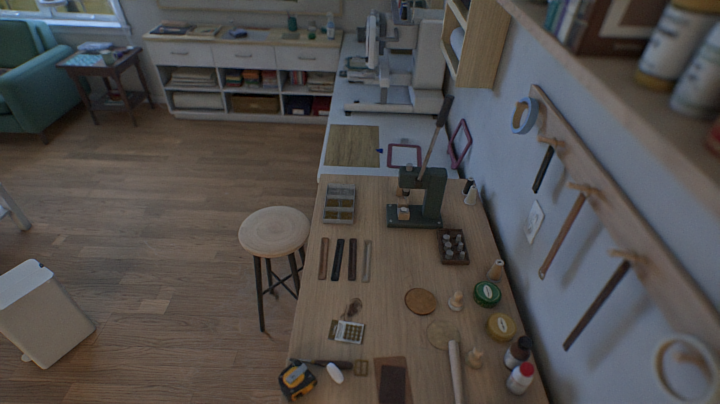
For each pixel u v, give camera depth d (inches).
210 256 94.41
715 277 20.82
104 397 68.52
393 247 50.05
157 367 72.96
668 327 23.85
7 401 67.46
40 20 130.12
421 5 124.16
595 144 32.05
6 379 70.32
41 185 113.00
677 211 23.49
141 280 88.22
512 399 35.80
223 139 135.82
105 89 153.07
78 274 88.90
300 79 139.66
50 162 121.85
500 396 35.97
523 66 47.36
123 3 132.14
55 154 125.30
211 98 140.42
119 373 71.86
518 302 46.31
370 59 75.93
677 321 22.31
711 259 21.10
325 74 139.04
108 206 107.02
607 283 27.18
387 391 35.83
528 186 44.69
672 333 23.53
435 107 88.47
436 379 36.99
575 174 33.58
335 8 130.83
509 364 37.36
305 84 141.54
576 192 34.63
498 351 39.42
